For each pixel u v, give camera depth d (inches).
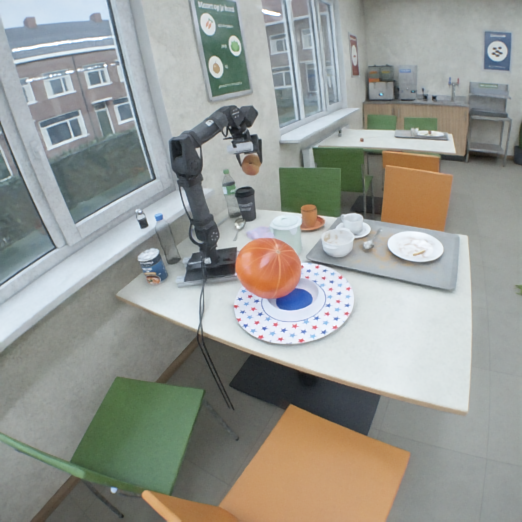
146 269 42.10
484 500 32.59
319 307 34.26
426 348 27.34
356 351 28.76
